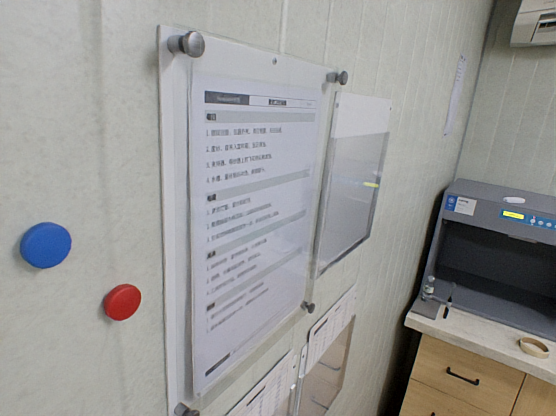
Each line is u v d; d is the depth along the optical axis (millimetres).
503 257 1699
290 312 489
